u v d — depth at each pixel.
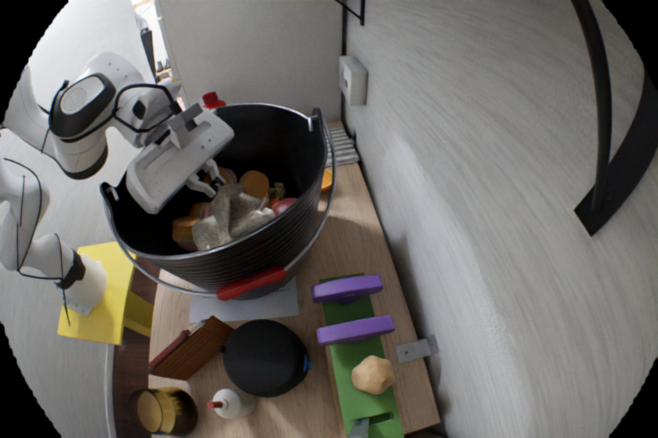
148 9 2.136
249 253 0.259
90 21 0.678
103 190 0.249
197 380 0.326
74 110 0.176
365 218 0.535
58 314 0.664
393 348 0.370
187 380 0.323
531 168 0.148
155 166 0.284
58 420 0.278
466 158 0.229
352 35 0.529
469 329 0.253
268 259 0.300
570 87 0.095
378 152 0.514
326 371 0.349
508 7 0.113
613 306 0.081
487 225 0.212
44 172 0.658
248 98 0.671
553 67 0.102
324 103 0.736
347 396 0.229
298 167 0.457
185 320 0.389
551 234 0.137
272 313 0.406
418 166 0.342
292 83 0.662
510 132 0.162
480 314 0.232
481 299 0.230
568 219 0.121
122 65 0.234
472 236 0.239
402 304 0.417
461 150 0.235
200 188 0.342
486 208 0.211
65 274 0.386
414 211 0.381
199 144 0.339
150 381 0.311
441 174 0.284
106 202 0.255
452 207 0.271
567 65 0.090
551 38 0.092
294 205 0.257
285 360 0.262
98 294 0.491
